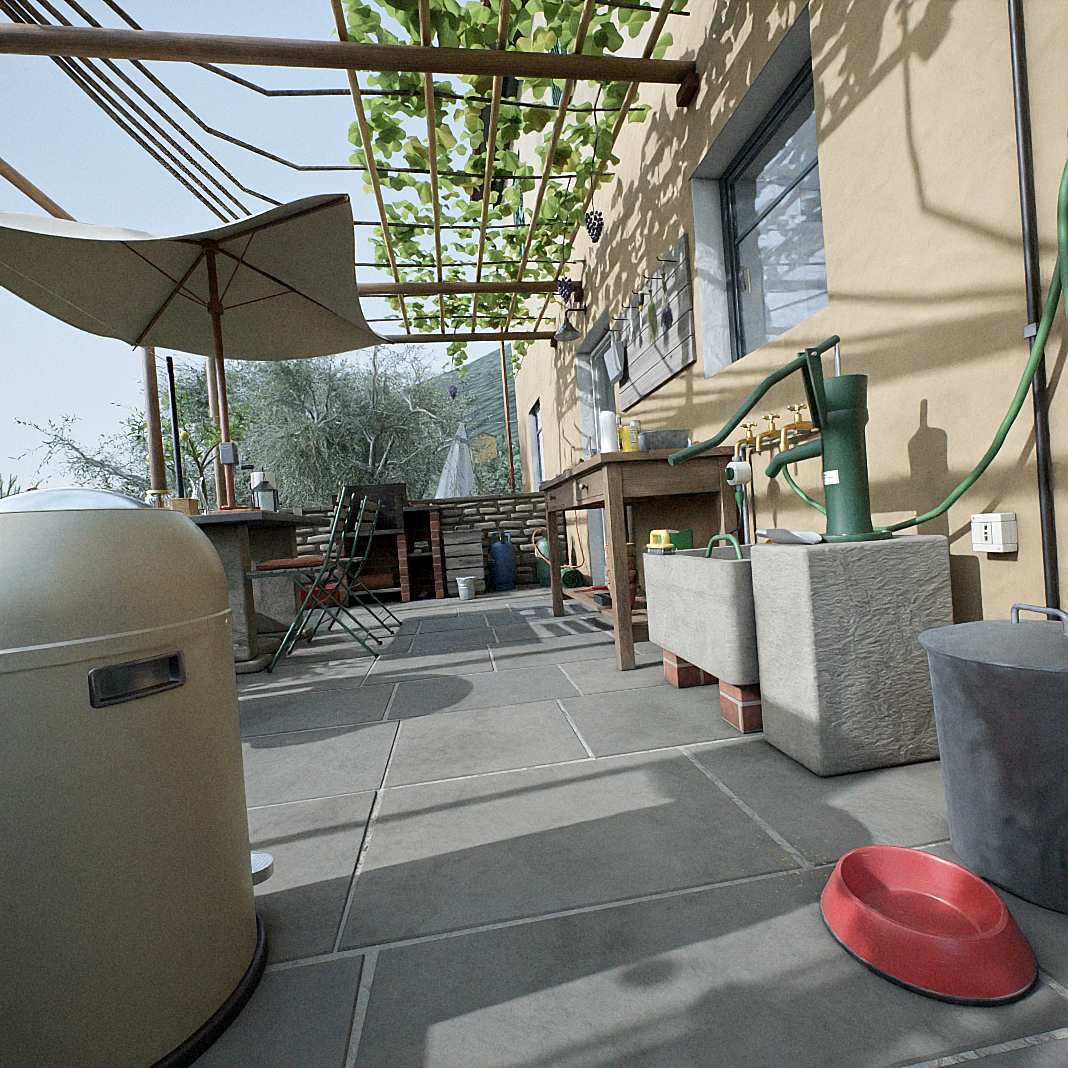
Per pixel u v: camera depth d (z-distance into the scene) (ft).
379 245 12.602
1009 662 2.470
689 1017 2.093
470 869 3.110
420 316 16.565
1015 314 3.665
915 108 4.292
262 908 2.913
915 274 4.404
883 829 3.194
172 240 9.327
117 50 6.570
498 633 10.122
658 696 5.863
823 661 3.820
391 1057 2.026
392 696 6.648
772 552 4.173
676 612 5.607
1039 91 3.423
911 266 4.435
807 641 3.838
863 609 3.867
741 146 7.412
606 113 8.934
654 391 9.988
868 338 4.932
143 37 6.541
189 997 2.104
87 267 8.901
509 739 4.989
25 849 1.809
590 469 7.649
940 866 2.588
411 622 12.154
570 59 7.327
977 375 3.955
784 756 4.225
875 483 4.988
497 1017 2.157
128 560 2.040
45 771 1.835
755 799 3.632
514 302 15.479
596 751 4.584
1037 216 3.490
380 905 2.862
